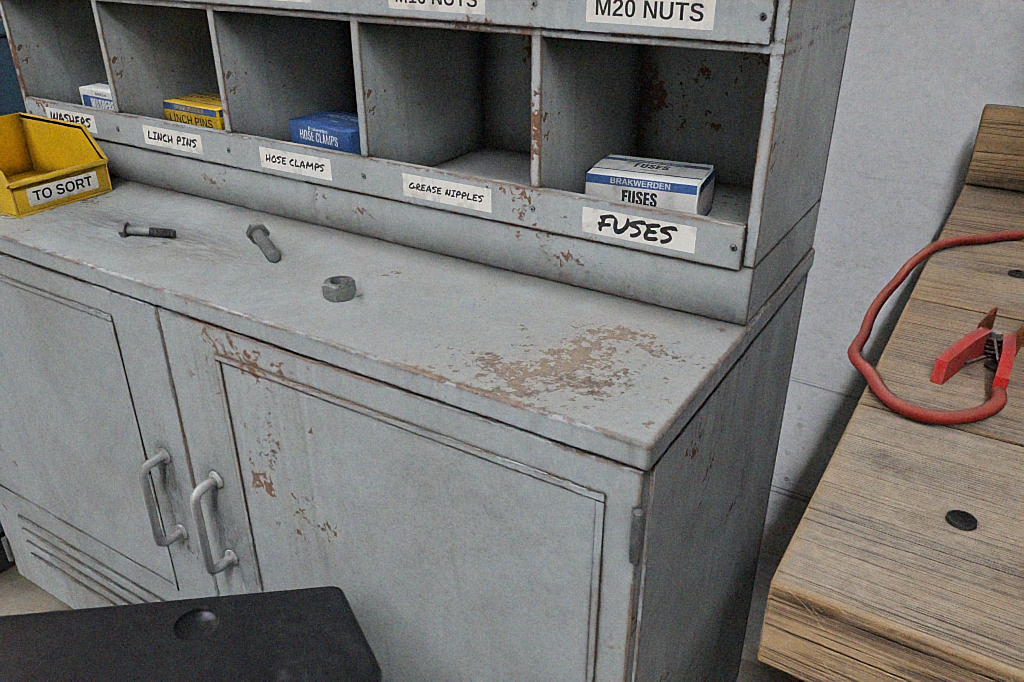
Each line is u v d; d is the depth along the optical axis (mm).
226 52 1048
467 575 813
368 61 937
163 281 908
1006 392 502
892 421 474
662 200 864
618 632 731
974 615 344
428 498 798
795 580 362
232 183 1122
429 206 951
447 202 933
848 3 842
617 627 729
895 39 906
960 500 411
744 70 949
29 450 1258
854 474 430
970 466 435
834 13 802
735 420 865
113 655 746
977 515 400
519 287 890
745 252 775
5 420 1261
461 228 943
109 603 1317
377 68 952
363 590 921
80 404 1108
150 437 1042
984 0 851
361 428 810
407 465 795
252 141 1063
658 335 790
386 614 916
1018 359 538
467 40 1083
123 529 1190
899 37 904
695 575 882
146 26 1196
